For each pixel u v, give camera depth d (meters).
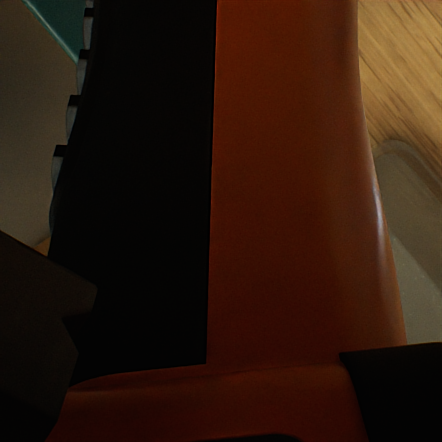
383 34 0.359
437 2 0.345
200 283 0.102
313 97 0.123
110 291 0.101
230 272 0.103
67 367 0.068
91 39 0.139
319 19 0.135
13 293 0.071
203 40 0.130
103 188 0.111
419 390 0.089
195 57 0.128
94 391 0.091
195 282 0.102
